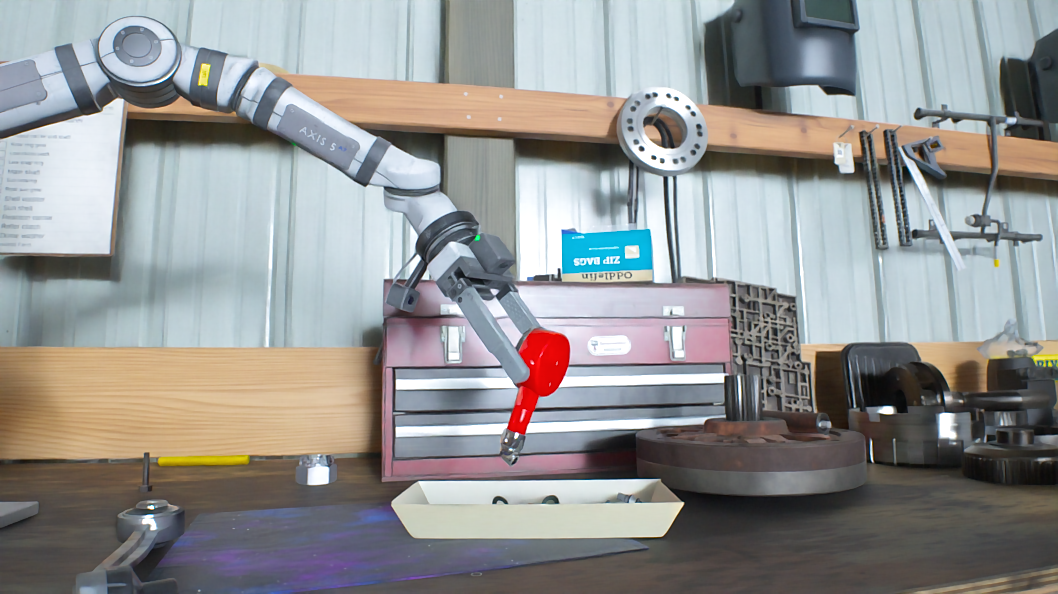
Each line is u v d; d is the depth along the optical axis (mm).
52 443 943
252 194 1191
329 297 1195
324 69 1254
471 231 597
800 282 1417
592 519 502
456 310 837
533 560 447
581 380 849
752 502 633
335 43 1264
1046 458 655
